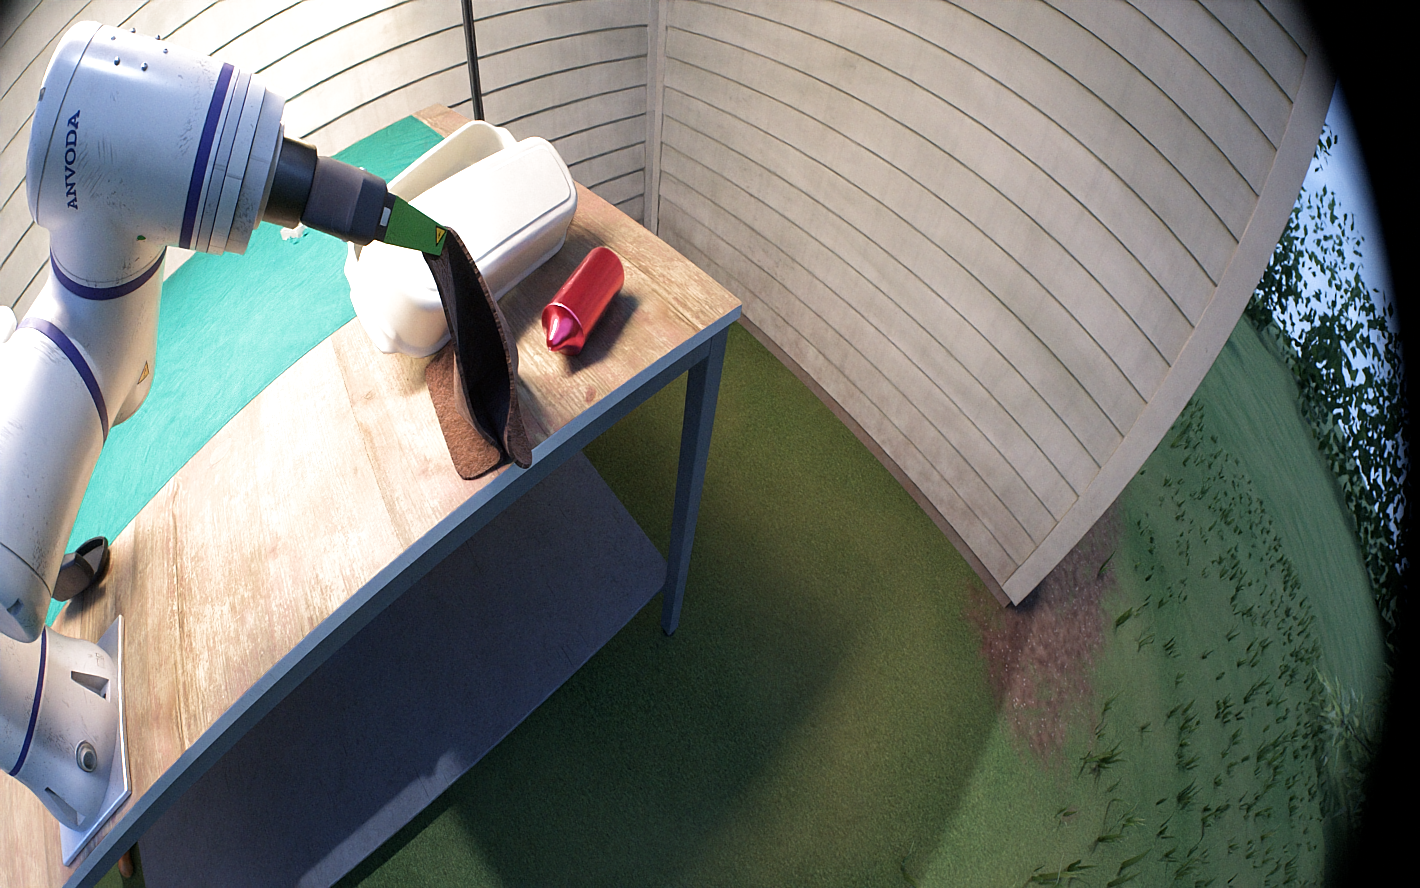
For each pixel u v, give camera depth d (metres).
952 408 1.314
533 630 1.072
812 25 1.089
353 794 0.832
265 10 0.652
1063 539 1.066
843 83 1.119
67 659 0.194
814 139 1.310
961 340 1.188
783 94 1.310
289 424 0.470
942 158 0.991
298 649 0.343
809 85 1.221
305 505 0.414
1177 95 0.345
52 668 0.166
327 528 0.402
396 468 0.442
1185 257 0.487
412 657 1.013
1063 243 0.784
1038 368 0.989
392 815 0.825
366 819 0.810
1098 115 0.558
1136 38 0.375
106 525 0.367
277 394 0.497
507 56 1.286
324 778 0.836
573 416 0.483
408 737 0.918
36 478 0.081
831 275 1.518
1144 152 0.490
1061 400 0.952
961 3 0.708
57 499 0.098
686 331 0.560
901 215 1.182
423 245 0.320
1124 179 0.564
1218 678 1.073
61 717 0.163
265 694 0.341
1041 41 0.591
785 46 1.205
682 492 0.868
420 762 0.893
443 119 1.041
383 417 0.477
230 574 0.364
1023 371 1.034
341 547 0.393
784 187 1.512
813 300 1.637
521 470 0.464
